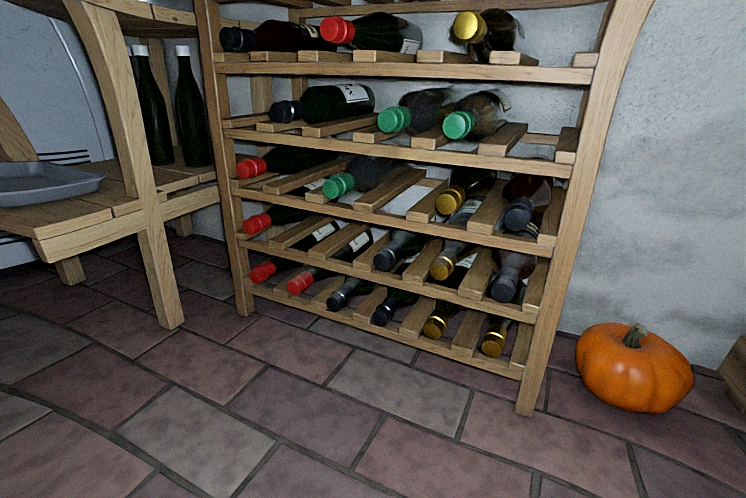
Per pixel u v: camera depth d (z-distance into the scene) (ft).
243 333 2.765
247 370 2.427
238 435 1.992
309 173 2.666
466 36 1.525
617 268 2.564
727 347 2.477
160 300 2.673
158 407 2.134
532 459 1.892
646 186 2.317
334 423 2.077
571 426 2.074
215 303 3.107
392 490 1.751
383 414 2.150
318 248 2.431
